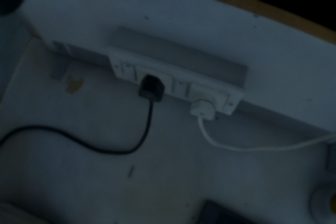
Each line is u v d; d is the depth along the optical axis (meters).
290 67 0.329
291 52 0.302
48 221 0.435
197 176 0.477
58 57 0.538
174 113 0.509
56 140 0.489
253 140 0.498
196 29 0.328
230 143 0.495
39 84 0.520
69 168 0.475
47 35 0.479
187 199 0.465
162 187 0.470
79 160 0.479
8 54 1.424
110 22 0.375
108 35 0.411
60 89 0.518
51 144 0.486
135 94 0.518
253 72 0.371
